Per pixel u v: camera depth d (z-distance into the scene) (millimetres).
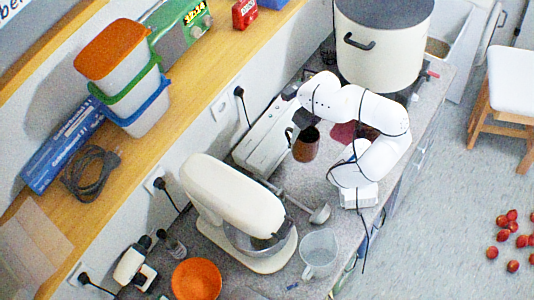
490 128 2396
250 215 1091
